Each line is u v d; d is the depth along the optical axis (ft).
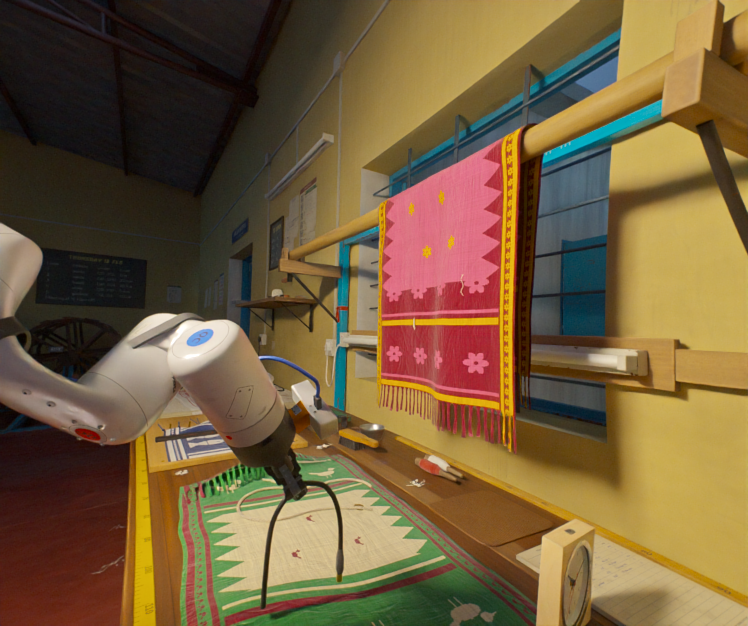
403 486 3.306
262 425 1.412
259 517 2.740
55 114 17.198
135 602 1.977
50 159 20.215
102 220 21.083
